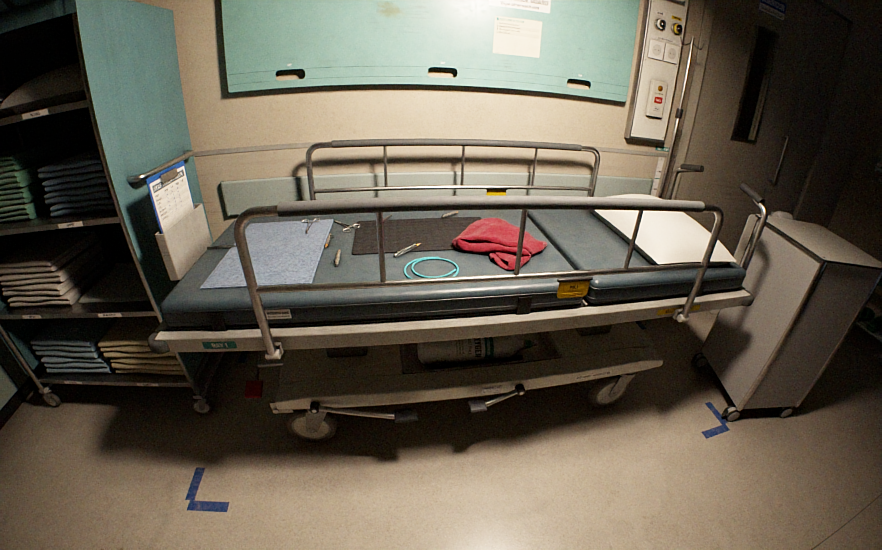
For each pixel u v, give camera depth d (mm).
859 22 1473
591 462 1278
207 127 1275
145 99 919
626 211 1330
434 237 1232
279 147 1383
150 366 1198
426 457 1284
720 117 1698
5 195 787
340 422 1391
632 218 1281
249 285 753
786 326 1153
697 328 2057
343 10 1151
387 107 1401
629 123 1584
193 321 844
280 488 1102
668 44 1392
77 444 1047
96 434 1112
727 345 1519
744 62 1553
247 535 933
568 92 1458
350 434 1345
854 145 1957
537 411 1504
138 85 873
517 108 1499
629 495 1146
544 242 1202
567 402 1551
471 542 1006
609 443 1354
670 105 1553
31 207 843
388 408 1479
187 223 1014
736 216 2067
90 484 928
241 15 1074
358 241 1178
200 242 1100
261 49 1153
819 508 984
